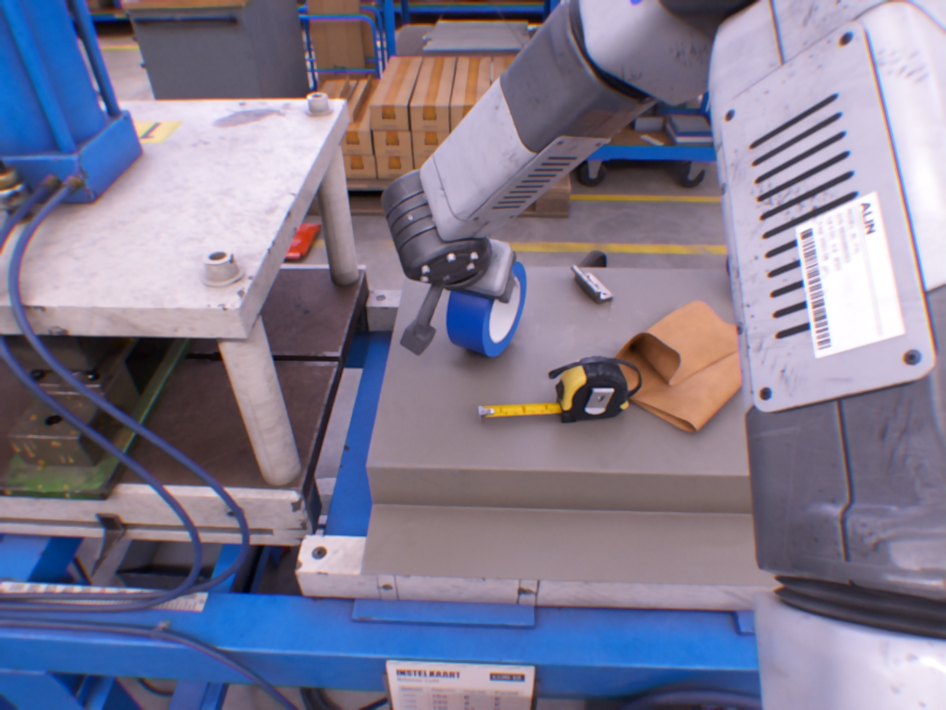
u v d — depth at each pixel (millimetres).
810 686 170
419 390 769
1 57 570
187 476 712
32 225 564
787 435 197
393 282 2571
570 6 353
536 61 376
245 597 712
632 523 705
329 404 812
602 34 320
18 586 721
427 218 503
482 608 689
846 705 154
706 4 249
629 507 711
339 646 670
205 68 2620
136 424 572
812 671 169
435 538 694
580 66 347
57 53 599
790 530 188
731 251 230
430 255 502
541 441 707
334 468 1869
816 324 194
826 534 175
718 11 248
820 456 187
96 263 568
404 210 510
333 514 795
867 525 166
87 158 640
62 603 706
